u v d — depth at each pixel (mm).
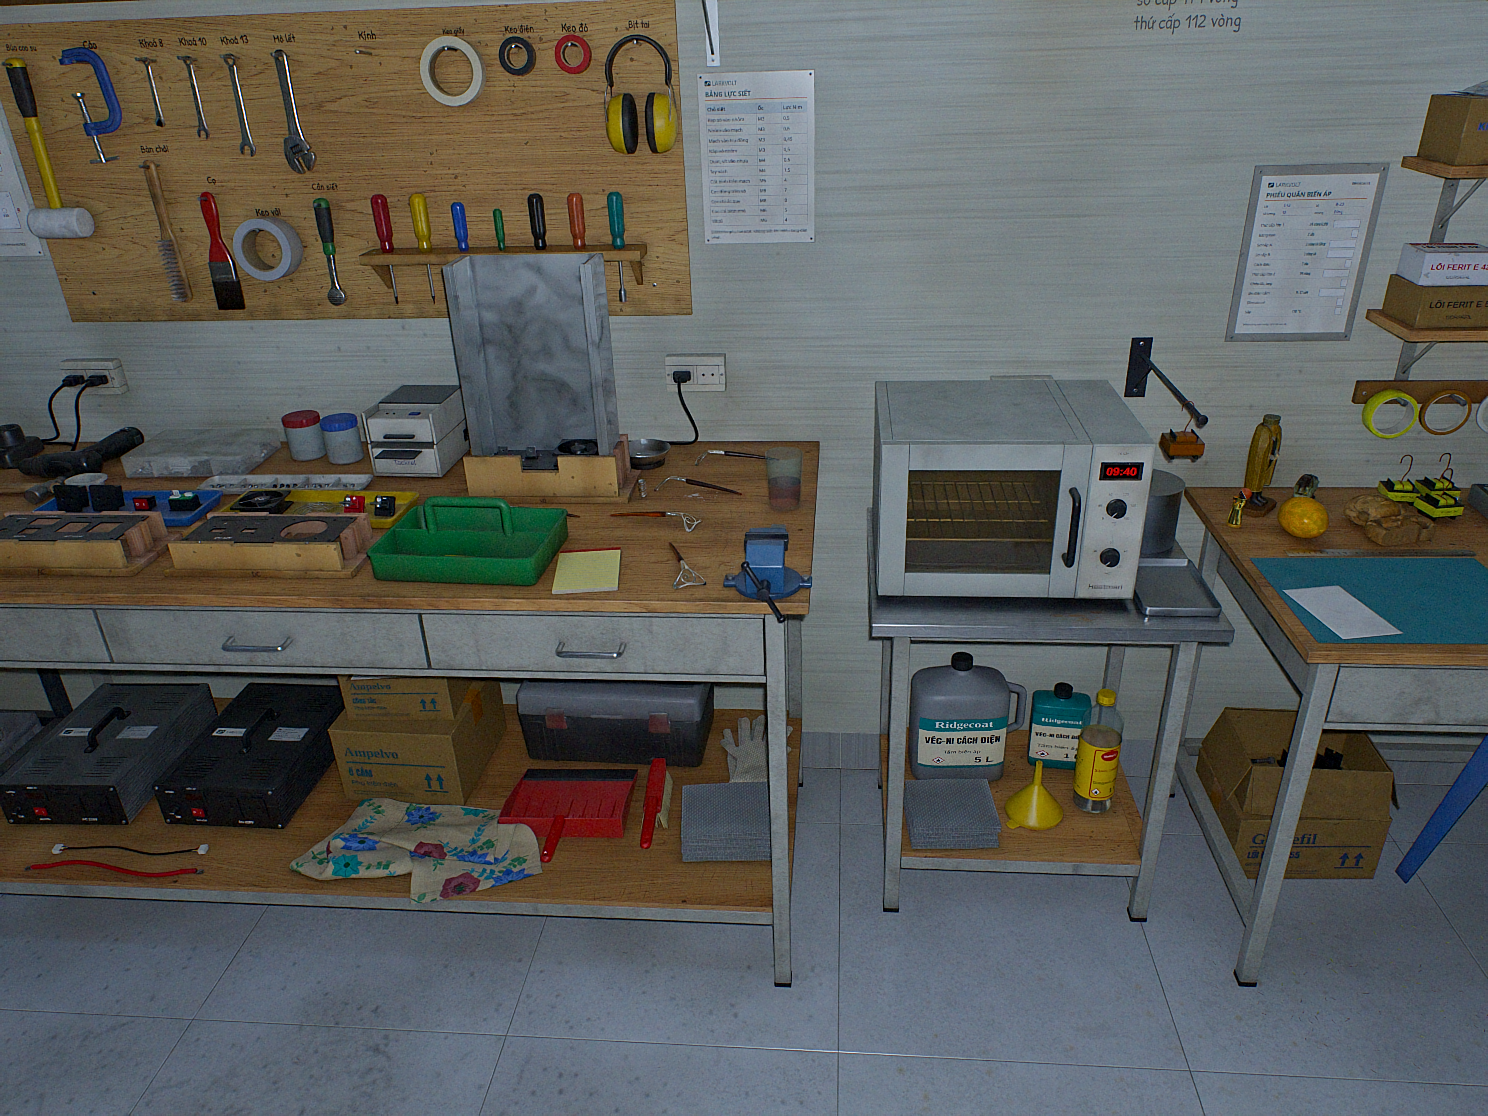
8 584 1689
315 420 2140
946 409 1860
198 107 1919
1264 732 2261
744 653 1645
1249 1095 1739
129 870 2008
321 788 2227
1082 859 2024
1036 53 1822
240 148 1941
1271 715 2240
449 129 1933
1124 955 2010
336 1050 1874
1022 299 2012
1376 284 1946
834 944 2057
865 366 2097
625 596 1585
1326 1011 1882
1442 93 1797
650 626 1638
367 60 1891
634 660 1669
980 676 2166
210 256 2038
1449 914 2076
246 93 1935
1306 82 1807
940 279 2008
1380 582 1752
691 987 1974
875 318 2052
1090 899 2141
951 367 2083
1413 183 1864
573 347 1901
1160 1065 1795
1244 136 1853
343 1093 1796
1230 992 1925
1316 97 1816
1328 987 1928
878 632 1789
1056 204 1930
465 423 2152
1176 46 1800
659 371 2138
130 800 2142
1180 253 1950
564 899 1915
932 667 2225
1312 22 1767
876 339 2071
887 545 1794
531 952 2063
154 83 1940
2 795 2109
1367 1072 1770
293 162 1942
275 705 2330
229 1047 1887
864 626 2366
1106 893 2155
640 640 1651
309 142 1964
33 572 1714
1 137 2035
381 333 2152
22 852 2075
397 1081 1814
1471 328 1821
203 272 2095
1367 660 1567
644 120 1897
